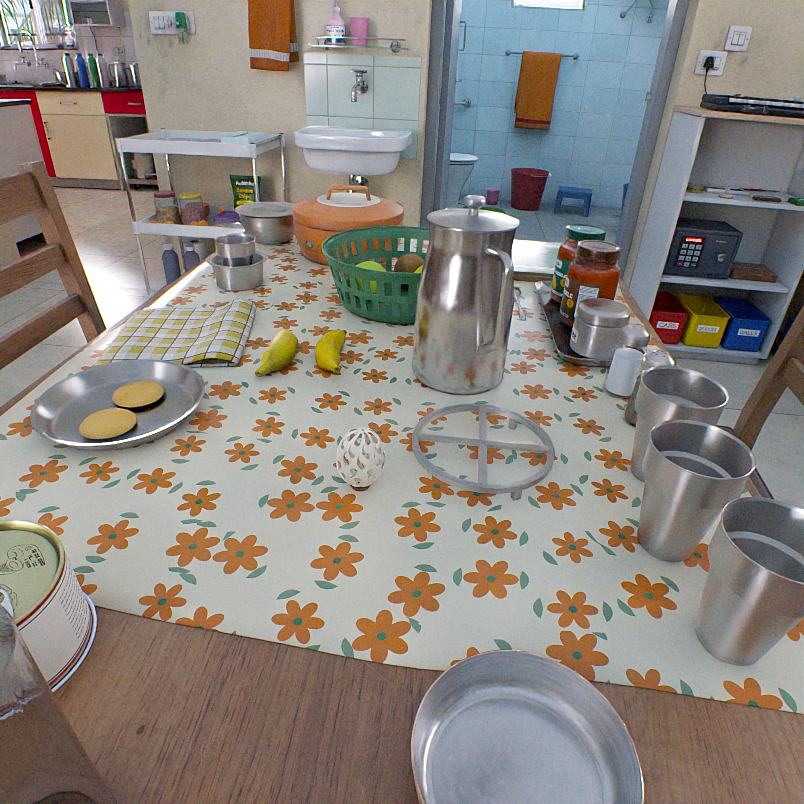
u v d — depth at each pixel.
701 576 0.426
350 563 0.426
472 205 0.577
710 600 0.355
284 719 0.322
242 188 2.472
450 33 2.361
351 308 0.830
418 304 0.630
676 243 2.219
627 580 0.421
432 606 0.395
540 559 0.436
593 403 0.644
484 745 0.313
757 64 2.085
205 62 2.328
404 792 0.291
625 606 0.400
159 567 0.414
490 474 0.526
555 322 0.842
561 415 0.620
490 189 5.028
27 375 2.111
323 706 0.330
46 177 1.085
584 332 0.724
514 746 0.313
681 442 0.444
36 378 2.094
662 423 0.431
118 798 0.282
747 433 1.148
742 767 0.306
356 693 0.338
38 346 2.322
